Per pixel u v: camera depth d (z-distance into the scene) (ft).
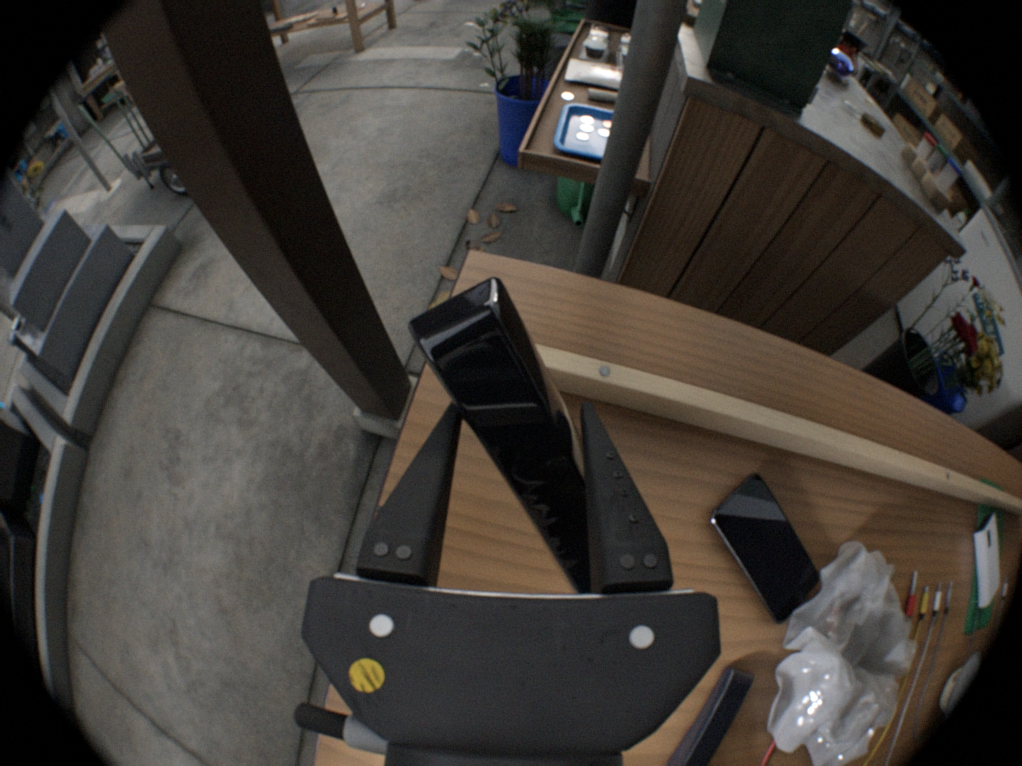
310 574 3.053
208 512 3.172
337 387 3.667
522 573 0.989
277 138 1.010
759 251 1.989
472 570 0.988
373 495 3.330
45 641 1.725
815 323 2.317
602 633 0.268
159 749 1.963
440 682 0.239
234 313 3.952
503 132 4.334
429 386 1.163
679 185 1.801
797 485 1.072
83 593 2.573
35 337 2.450
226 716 2.400
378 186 4.632
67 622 2.323
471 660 0.254
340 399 3.626
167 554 2.967
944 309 3.087
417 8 7.711
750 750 0.751
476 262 1.321
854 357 3.970
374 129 5.134
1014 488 0.990
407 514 0.379
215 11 0.482
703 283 2.413
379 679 0.237
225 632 2.762
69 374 2.992
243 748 2.274
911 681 0.724
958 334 1.953
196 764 2.025
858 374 1.223
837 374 1.219
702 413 1.046
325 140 5.074
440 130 5.088
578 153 2.038
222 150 0.821
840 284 1.909
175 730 2.168
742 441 1.123
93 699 1.943
